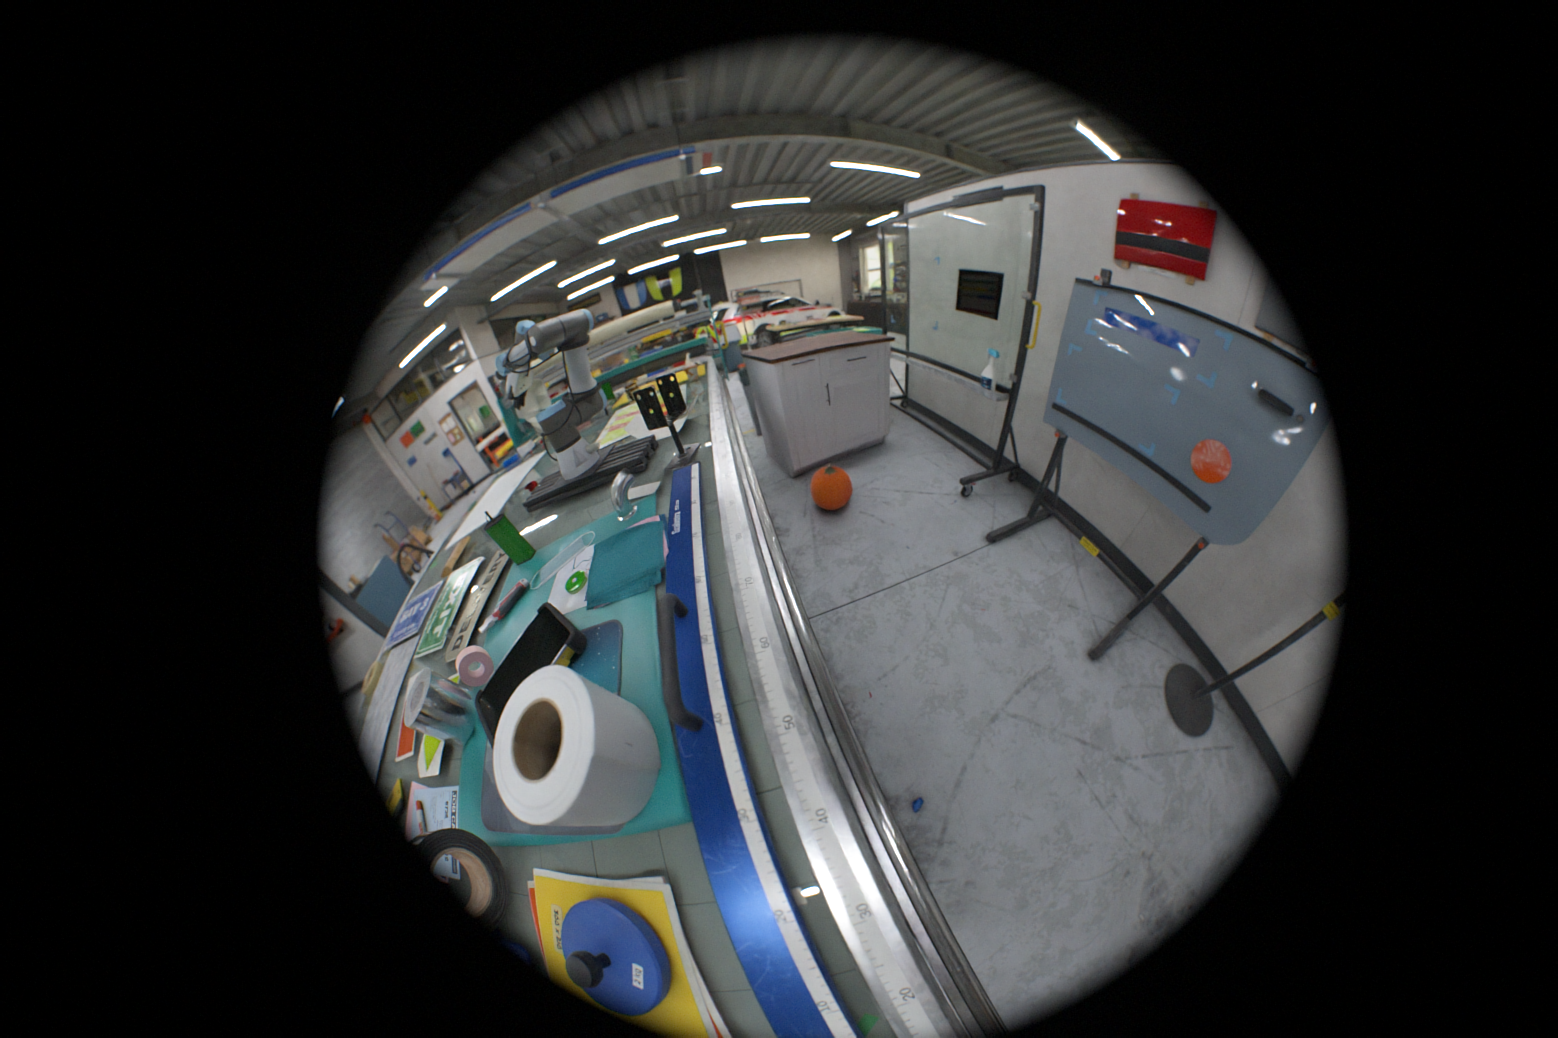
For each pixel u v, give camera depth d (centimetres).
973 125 116.9
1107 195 45.2
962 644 119.6
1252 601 54.4
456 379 267.0
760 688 29.8
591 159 89.4
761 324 556.1
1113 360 73.5
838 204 431.0
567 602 39.6
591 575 40.7
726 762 23.1
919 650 120.4
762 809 21.7
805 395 174.4
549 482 67.8
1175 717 70.3
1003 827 67.1
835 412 194.7
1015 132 108.7
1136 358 64.2
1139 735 73.4
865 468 218.8
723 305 515.1
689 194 264.0
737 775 22.3
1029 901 45.2
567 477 63.4
